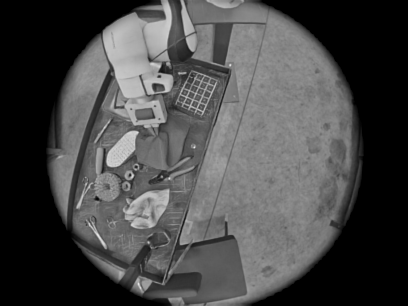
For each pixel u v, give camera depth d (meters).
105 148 0.478
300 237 1.289
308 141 1.345
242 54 1.399
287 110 1.363
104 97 0.489
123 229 0.461
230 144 1.344
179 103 0.483
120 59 0.252
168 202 0.467
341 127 1.354
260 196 1.315
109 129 0.482
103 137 0.480
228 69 0.467
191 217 1.305
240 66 1.390
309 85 1.381
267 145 1.343
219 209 1.309
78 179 0.473
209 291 0.808
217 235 1.294
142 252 0.409
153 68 0.480
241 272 0.835
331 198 1.310
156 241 0.459
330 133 1.350
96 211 0.464
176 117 0.473
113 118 0.484
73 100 1.375
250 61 1.394
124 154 0.442
